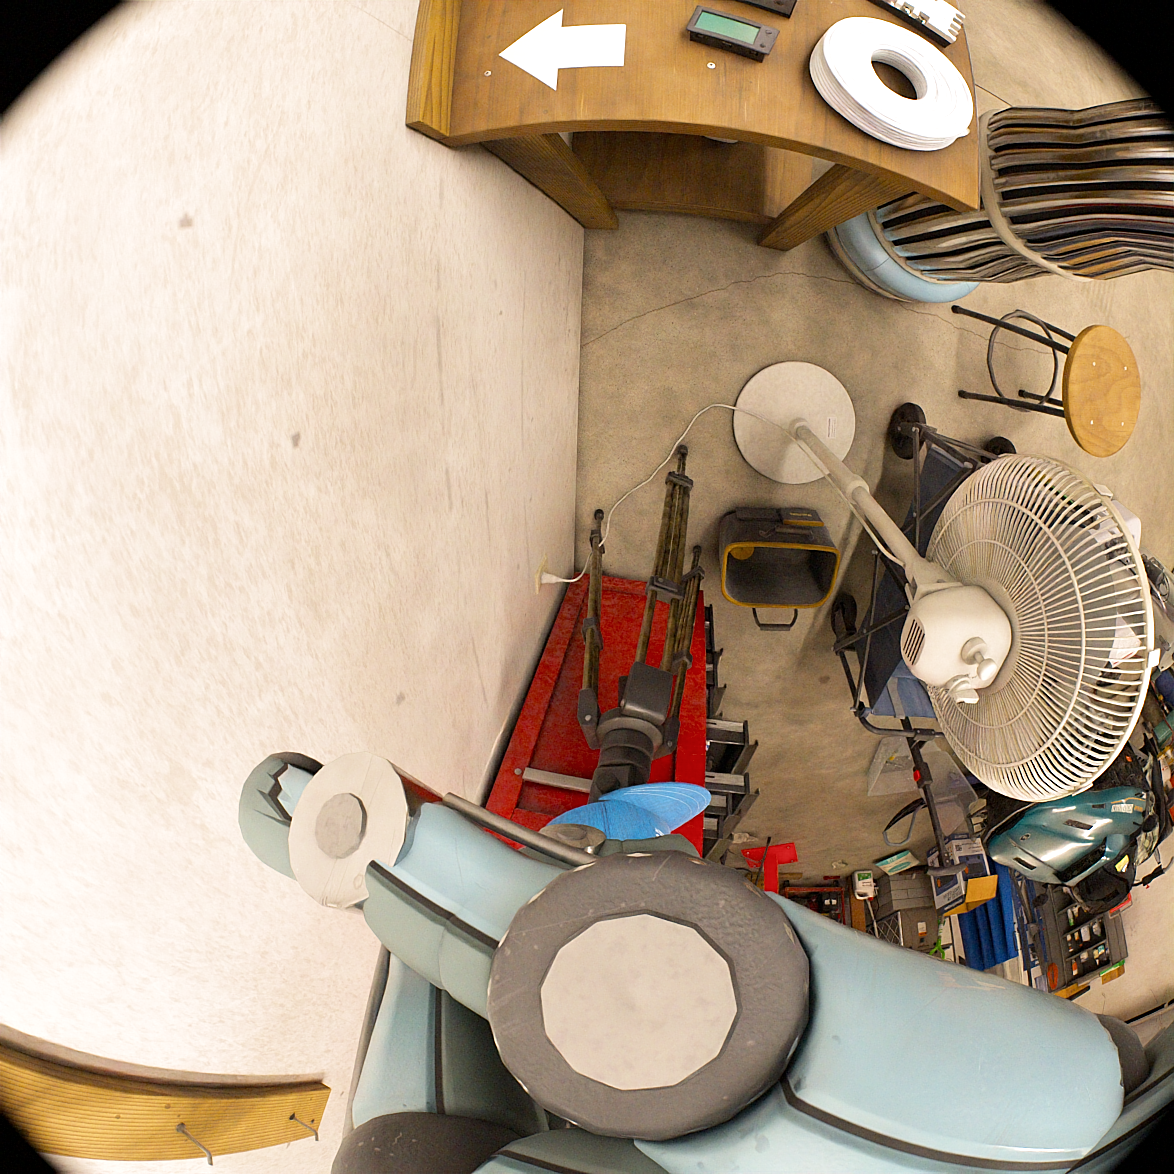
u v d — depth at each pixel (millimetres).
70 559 120
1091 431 483
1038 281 604
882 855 2846
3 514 73
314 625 352
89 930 97
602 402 1291
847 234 680
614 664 1230
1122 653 916
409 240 334
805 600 1342
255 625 279
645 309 1084
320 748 372
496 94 240
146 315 123
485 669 851
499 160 426
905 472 1186
